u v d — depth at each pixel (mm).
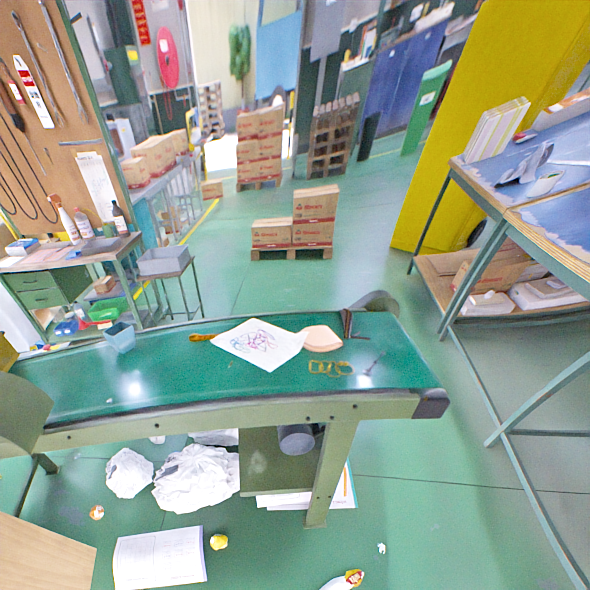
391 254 3211
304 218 2993
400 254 3188
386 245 3381
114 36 6443
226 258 3589
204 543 1479
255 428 1398
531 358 1959
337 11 6125
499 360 1985
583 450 1506
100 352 1004
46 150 1783
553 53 2192
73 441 843
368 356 823
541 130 2082
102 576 1437
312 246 3211
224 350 901
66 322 2574
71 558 1360
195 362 883
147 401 811
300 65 6593
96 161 1778
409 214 3003
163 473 1439
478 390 1840
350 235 3699
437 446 1628
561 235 1293
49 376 974
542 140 1983
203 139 6505
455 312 1951
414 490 1498
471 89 2447
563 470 1453
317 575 1336
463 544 1311
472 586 1205
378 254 3243
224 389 799
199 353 907
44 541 1254
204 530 1516
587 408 1658
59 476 1822
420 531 1378
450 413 1752
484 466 1521
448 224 2795
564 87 2418
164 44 6606
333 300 2649
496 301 1992
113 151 1730
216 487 1436
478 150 2043
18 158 1859
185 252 2020
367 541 1389
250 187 6092
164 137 3958
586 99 2018
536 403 1261
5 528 1105
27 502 1744
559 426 1610
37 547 1214
